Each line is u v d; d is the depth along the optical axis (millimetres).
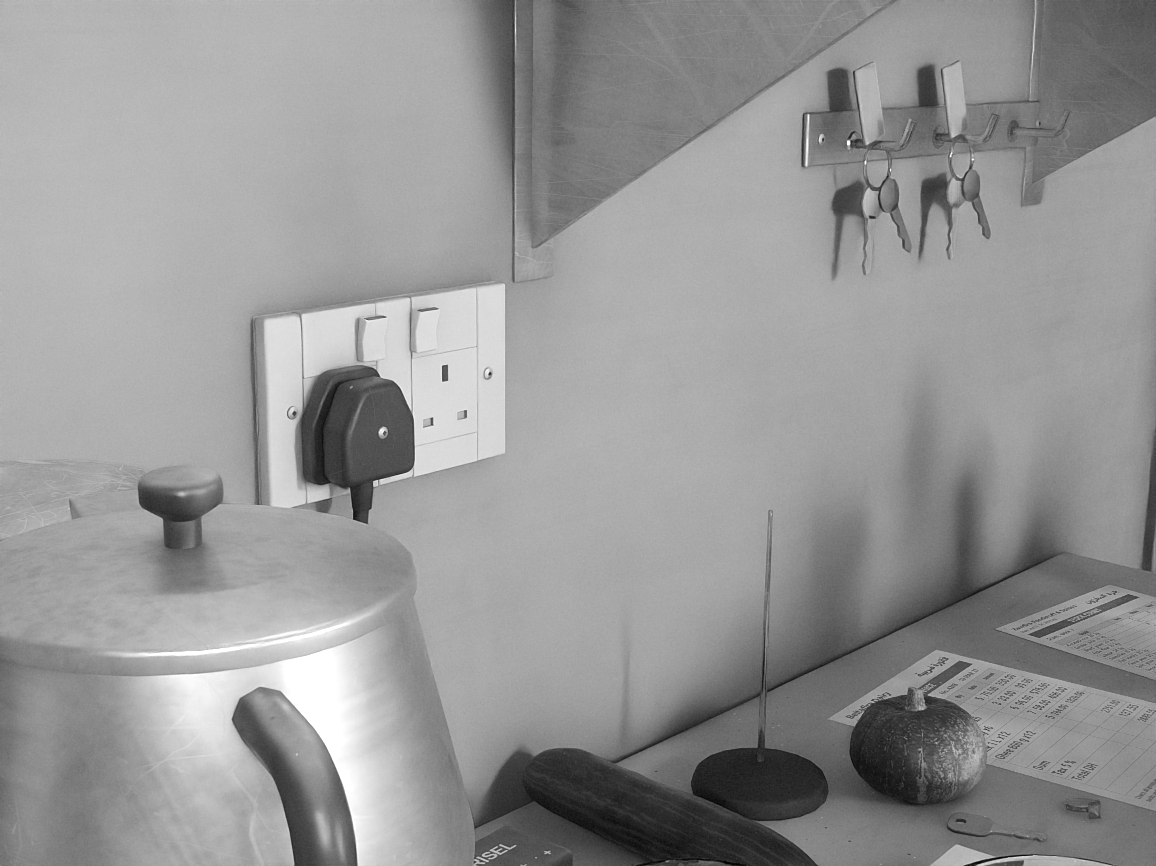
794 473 1057
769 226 994
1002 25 1154
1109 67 1165
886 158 1068
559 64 813
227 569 424
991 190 1180
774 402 1028
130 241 677
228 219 710
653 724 992
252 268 723
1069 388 1323
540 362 867
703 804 822
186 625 395
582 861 847
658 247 922
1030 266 1242
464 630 859
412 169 781
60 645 387
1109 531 1426
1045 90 1200
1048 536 1340
